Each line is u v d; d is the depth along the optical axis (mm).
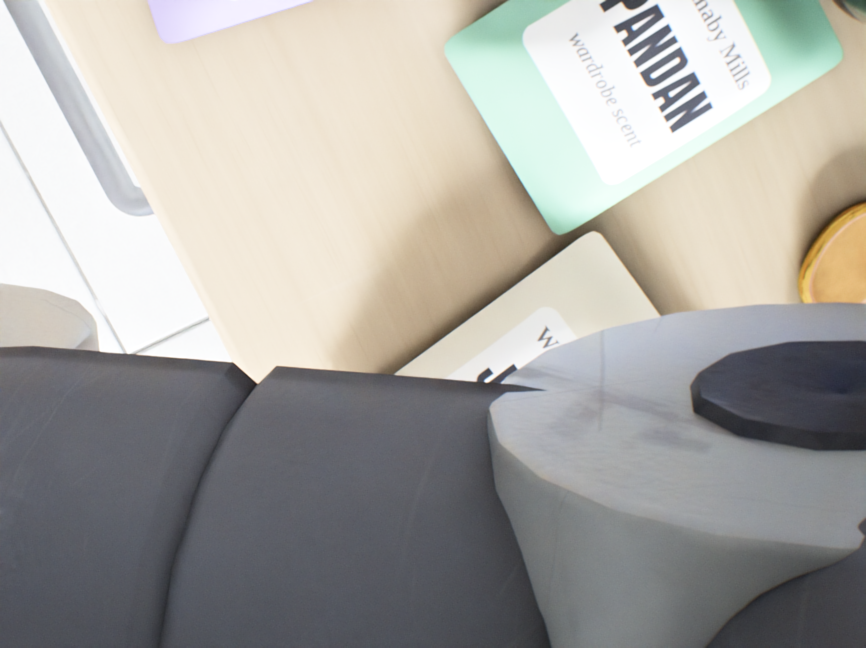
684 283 499
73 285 1397
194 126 475
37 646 57
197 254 488
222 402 60
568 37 456
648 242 494
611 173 472
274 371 60
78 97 567
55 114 1347
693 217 492
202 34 461
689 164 487
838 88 481
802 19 466
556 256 488
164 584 56
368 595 52
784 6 462
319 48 470
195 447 58
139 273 1397
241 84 472
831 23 475
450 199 487
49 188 1368
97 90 471
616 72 459
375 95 475
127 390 61
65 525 58
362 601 52
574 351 60
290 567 54
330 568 53
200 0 453
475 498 52
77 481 59
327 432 56
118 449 59
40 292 78
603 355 59
